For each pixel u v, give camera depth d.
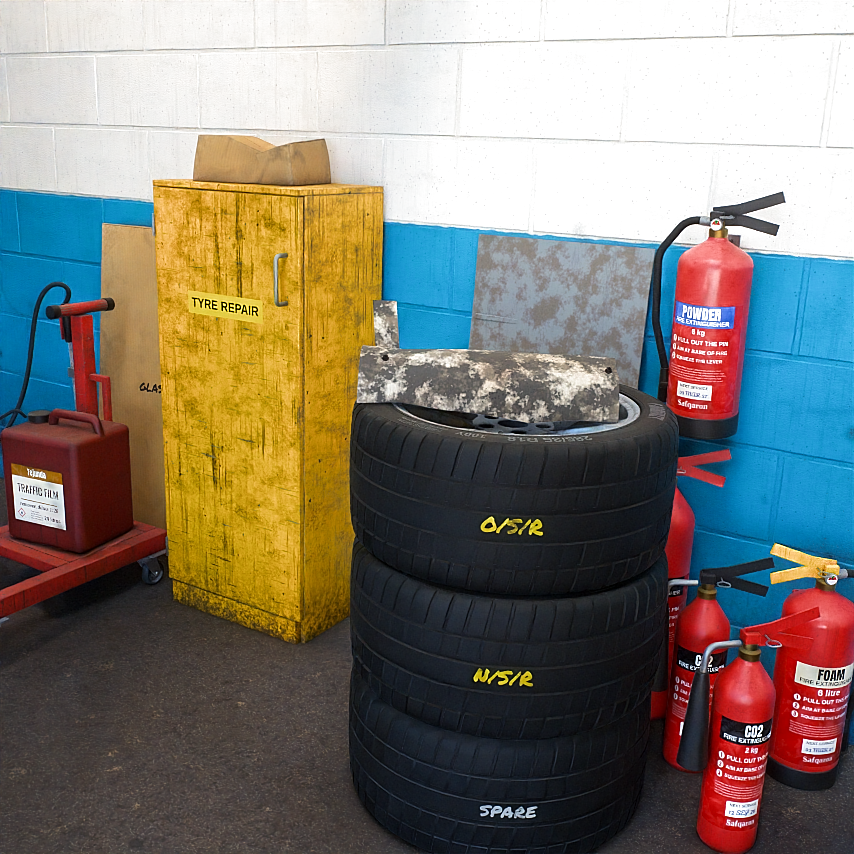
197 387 2.741
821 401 2.241
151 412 3.241
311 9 2.735
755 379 2.309
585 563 1.762
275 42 2.823
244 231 2.533
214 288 2.629
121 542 2.982
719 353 2.177
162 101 3.096
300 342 2.519
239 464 2.719
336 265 2.589
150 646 2.720
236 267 2.573
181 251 2.664
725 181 2.250
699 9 2.201
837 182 2.128
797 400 2.269
